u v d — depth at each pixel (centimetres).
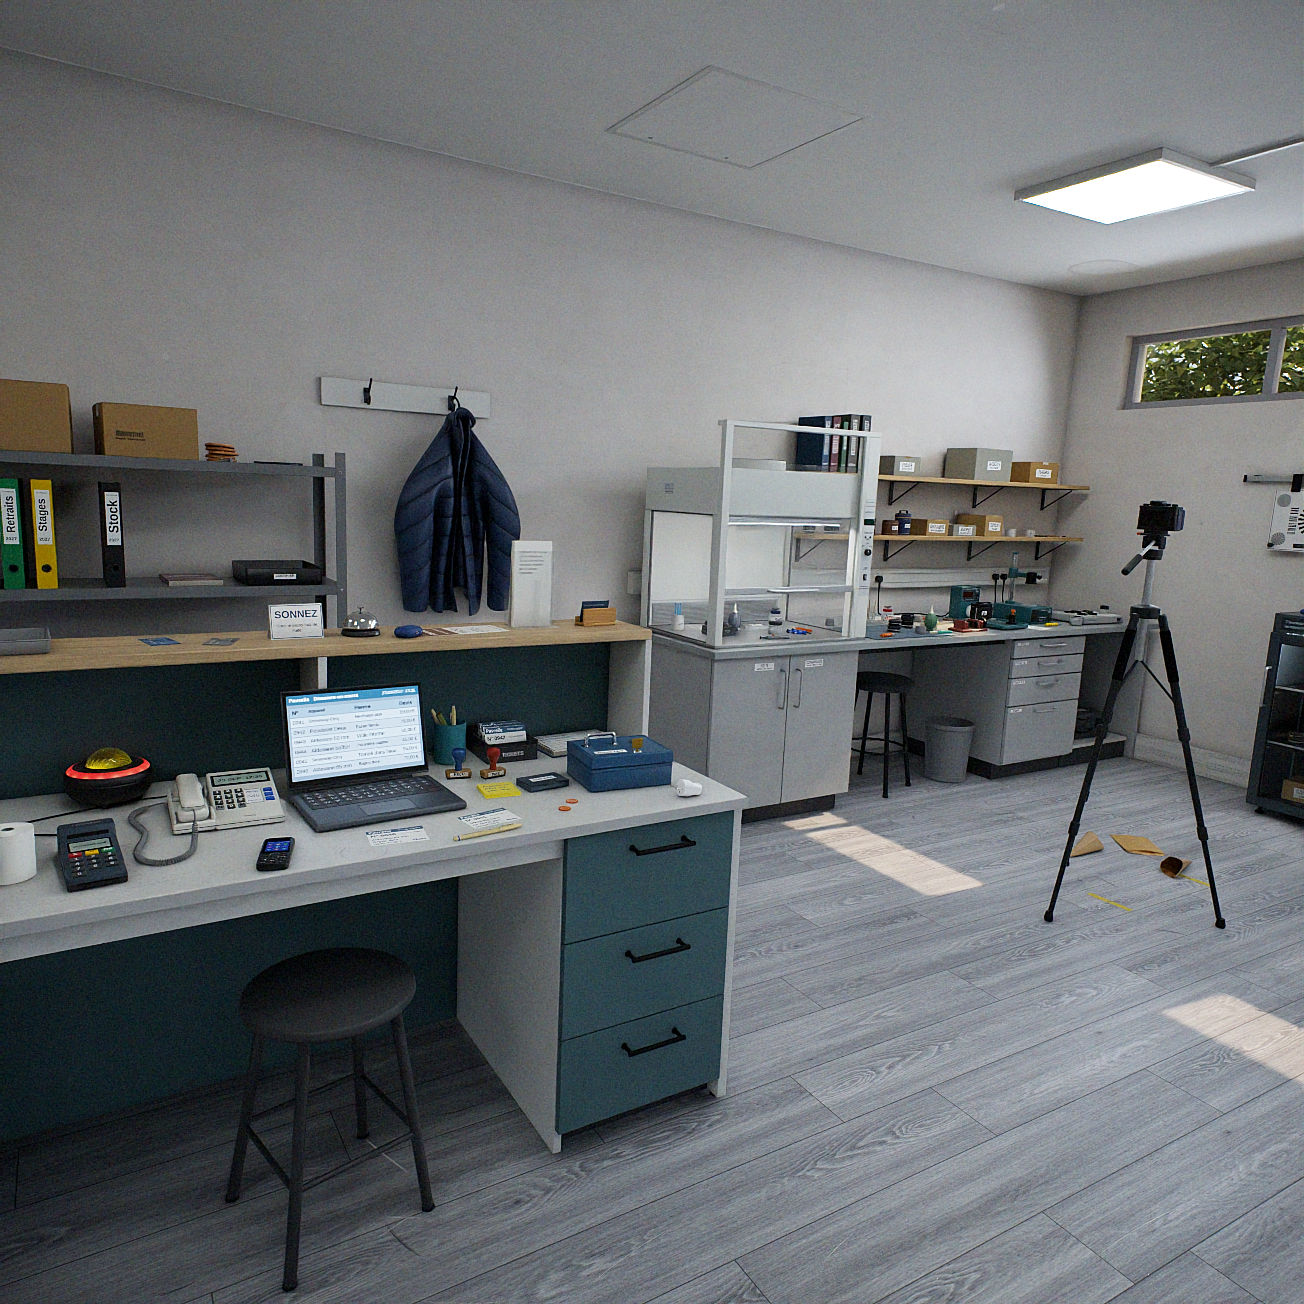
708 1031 215.6
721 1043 219.4
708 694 381.5
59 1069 203.3
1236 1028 264.8
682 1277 173.0
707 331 434.7
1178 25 249.6
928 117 311.3
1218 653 506.9
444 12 255.7
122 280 316.3
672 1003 208.8
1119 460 548.0
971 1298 171.7
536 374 395.3
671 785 206.2
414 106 319.4
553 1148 200.7
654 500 413.2
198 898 152.7
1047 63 271.8
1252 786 452.3
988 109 303.8
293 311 344.0
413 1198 189.1
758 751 396.4
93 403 317.4
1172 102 295.6
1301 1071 246.4
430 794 197.0
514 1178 195.3
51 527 285.3
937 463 524.3
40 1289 166.9
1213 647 508.9
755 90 294.7
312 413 352.7
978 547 552.4
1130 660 540.2
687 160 358.6
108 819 165.7
